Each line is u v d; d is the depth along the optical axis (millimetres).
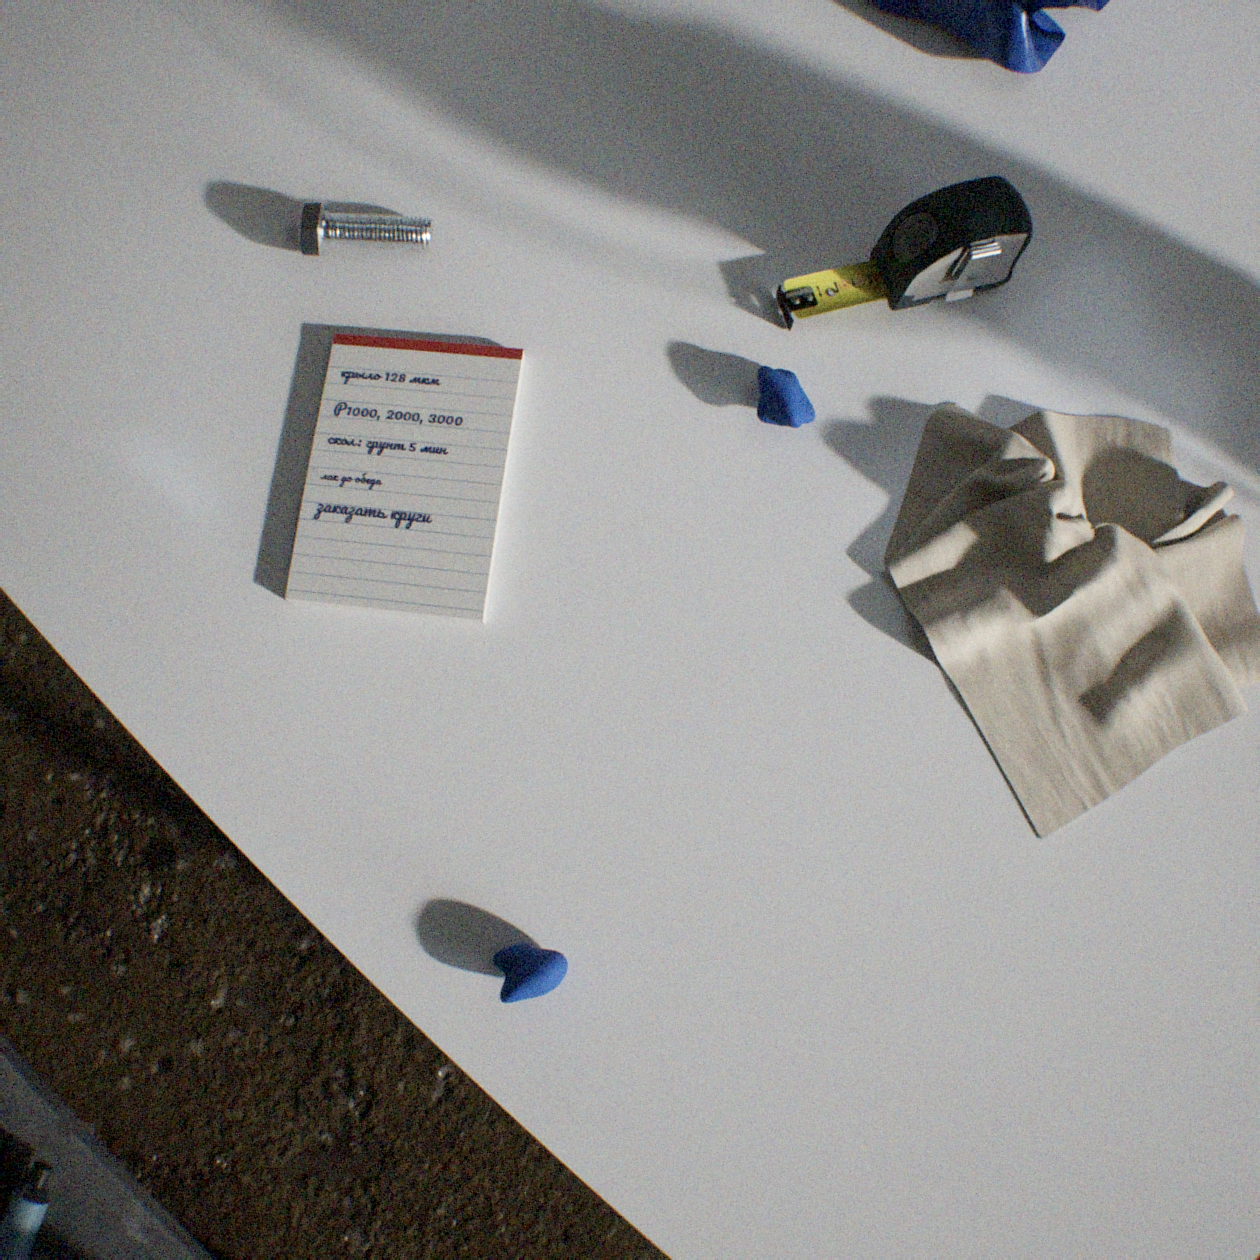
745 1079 585
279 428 652
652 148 683
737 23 700
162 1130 1265
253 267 671
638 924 601
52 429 654
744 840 608
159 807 1335
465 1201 1251
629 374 656
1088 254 669
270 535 640
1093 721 615
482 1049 589
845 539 637
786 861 606
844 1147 578
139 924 1310
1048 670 620
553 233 673
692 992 594
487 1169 1258
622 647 627
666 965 597
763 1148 579
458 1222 1246
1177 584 620
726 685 623
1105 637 612
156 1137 1263
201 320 665
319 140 687
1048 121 686
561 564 636
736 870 605
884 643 627
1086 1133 577
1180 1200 569
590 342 659
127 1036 1285
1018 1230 568
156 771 1343
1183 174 680
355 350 650
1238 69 695
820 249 669
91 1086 1274
